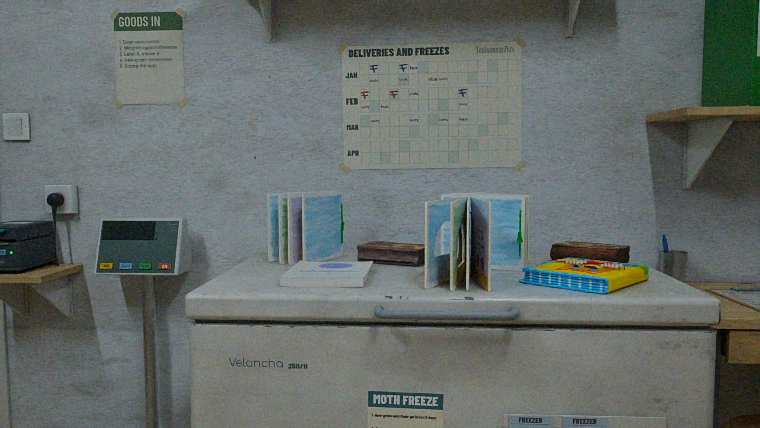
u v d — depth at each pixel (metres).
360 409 1.337
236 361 1.347
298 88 1.973
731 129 1.897
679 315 1.274
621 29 1.895
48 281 1.952
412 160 1.965
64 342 2.088
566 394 1.306
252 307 1.332
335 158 1.982
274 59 1.971
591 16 1.898
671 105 1.903
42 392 2.107
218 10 1.971
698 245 1.929
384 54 1.946
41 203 2.057
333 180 1.988
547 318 1.292
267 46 1.969
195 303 1.339
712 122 1.737
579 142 1.929
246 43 1.973
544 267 1.442
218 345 1.347
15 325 2.095
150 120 2.012
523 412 1.315
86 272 2.064
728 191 1.911
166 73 1.995
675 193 1.922
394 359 1.324
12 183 2.058
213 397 1.357
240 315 1.335
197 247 2.033
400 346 1.321
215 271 2.036
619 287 1.351
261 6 1.843
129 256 1.913
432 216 1.382
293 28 1.960
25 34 2.017
